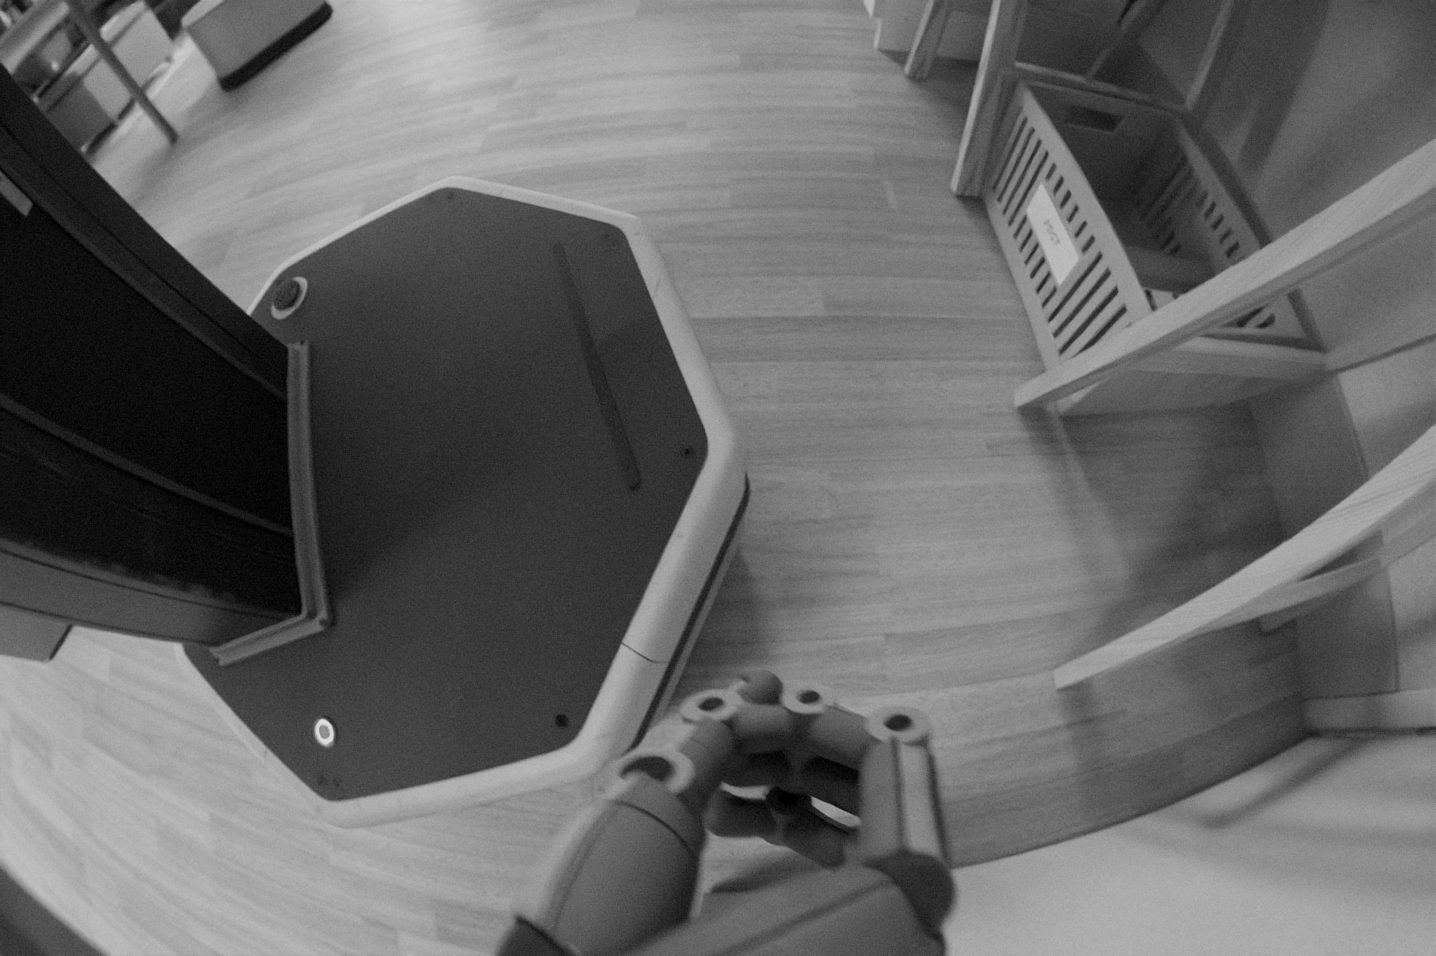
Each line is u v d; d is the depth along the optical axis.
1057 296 0.600
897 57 0.914
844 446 0.628
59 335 0.137
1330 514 0.197
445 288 0.407
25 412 0.112
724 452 0.354
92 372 0.160
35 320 0.120
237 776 0.479
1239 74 0.515
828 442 0.630
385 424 0.366
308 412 0.368
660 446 0.355
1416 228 0.283
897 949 0.063
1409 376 0.332
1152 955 0.200
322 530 0.338
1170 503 0.589
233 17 0.915
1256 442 0.614
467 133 0.857
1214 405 0.631
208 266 0.797
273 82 1.071
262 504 0.292
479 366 0.380
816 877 0.077
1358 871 0.148
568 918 0.064
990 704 0.521
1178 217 0.622
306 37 1.170
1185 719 0.490
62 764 0.429
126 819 0.420
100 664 0.513
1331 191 0.411
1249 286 0.256
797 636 0.556
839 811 0.489
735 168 0.788
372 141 0.879
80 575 0.140
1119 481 0.603
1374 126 0.301
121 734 0.475
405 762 0.284
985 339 0.675
